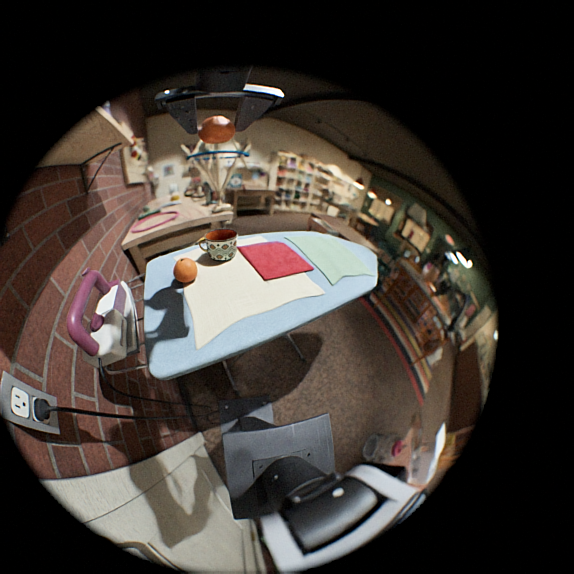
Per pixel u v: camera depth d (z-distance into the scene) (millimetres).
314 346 1187
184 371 217
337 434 752
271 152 2025
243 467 134
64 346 151
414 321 1369
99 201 279
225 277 328
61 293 159
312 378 1030
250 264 357
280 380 1029
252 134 1499
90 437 118
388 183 2071
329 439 149
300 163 2370
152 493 145
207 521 175
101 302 217
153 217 766
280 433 163
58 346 133
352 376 1014
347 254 450
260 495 102
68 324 107
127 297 288
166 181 1986
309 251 419
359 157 1617
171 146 1298
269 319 267
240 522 276
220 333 249
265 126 1295
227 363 1100
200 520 162
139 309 682
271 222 2823
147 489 138
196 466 467
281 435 161
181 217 681
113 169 299
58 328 142
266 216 3094
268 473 115
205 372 1053
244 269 346
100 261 350
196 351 229
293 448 148
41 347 84
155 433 365
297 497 50
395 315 1441
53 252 115
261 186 2713
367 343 1194
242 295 297
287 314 274
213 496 372
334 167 2467
